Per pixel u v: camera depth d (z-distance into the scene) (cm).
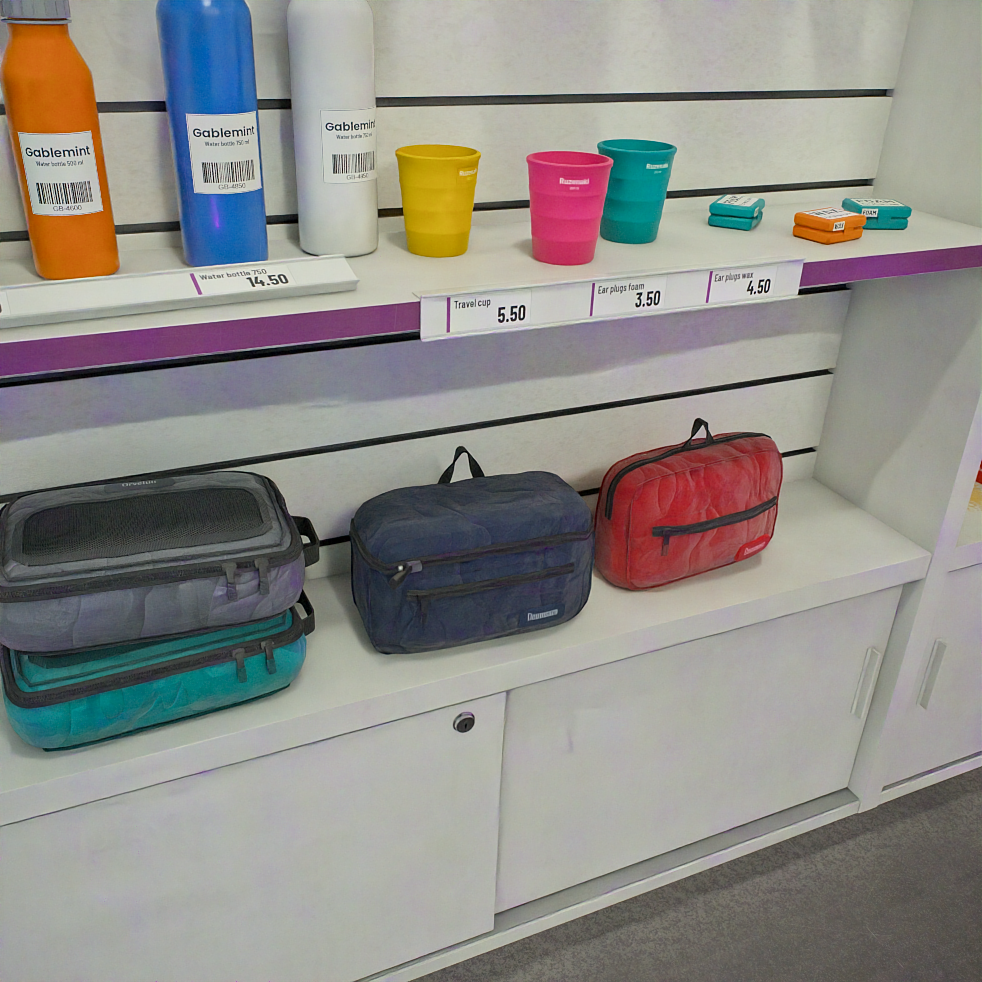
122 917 93.3
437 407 107.3
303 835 98.2
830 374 129.9
